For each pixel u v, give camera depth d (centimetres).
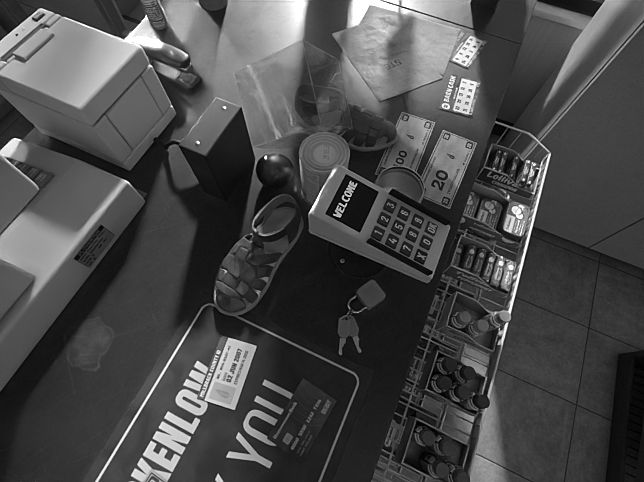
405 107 68.1
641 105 91.9
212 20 76.6
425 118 67.1
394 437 90.5
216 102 51.3
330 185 45.0
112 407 46.7
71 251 48.5
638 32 79.3
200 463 44.1
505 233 87.3
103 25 134.6
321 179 51.2
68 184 52.4
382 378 48.8
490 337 80.5
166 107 62.1
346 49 73.7
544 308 147.2
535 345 141.2
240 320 51.2
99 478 43.3
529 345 141.1
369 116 61.6
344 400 47.3
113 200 51.8
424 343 99.9
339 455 44.8
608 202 122.9
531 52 142.0
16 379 47.7
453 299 78.4
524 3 81.2
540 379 136.2
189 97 67.9
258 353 49.4
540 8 126.4
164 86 68.9
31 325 47.0
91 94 48.5
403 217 45.8
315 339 50.7
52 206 50.9
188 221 57.6
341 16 78.0
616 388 134.5
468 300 79.6
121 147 56.4
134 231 56.7
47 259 47.8
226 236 56.7
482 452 126.1
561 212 136.6
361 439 45.8
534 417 130.9
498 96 69.7
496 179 94.6
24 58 50.2
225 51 73.0
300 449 44.9
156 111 60.3
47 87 48.6
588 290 150.7
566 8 126.5
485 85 70.8
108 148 54.9
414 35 75.9
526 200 139.1
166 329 50.7
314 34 75.6
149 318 51.3
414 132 65.7
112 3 130.7
